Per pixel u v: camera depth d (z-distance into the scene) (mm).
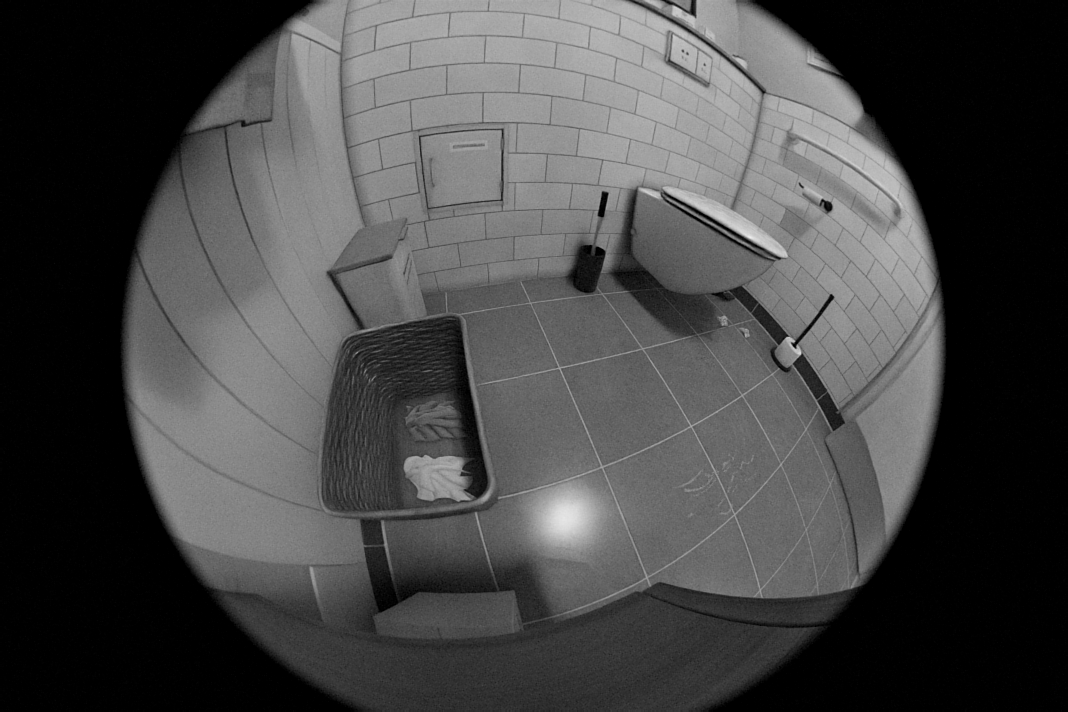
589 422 585
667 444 544
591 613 97
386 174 512
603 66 380
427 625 149
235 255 132
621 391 650
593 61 366
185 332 60
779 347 747
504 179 641
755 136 548
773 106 336
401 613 169
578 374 682
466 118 464
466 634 149
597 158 648
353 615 133
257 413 165
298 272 288
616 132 578
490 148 553
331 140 308
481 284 928
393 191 560
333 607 114
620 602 100
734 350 786
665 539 382
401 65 269
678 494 453
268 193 170
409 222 654
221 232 97
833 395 508
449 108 425
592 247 830
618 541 391
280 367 230
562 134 564
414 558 338
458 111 440
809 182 409
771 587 195
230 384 126
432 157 522
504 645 70
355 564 225
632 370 700
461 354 515
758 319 933
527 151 589
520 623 238
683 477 481
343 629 52
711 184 780
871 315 289
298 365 277
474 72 355
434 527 394
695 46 245
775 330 837
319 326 356
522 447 536
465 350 386
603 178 711
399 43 205
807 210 486
